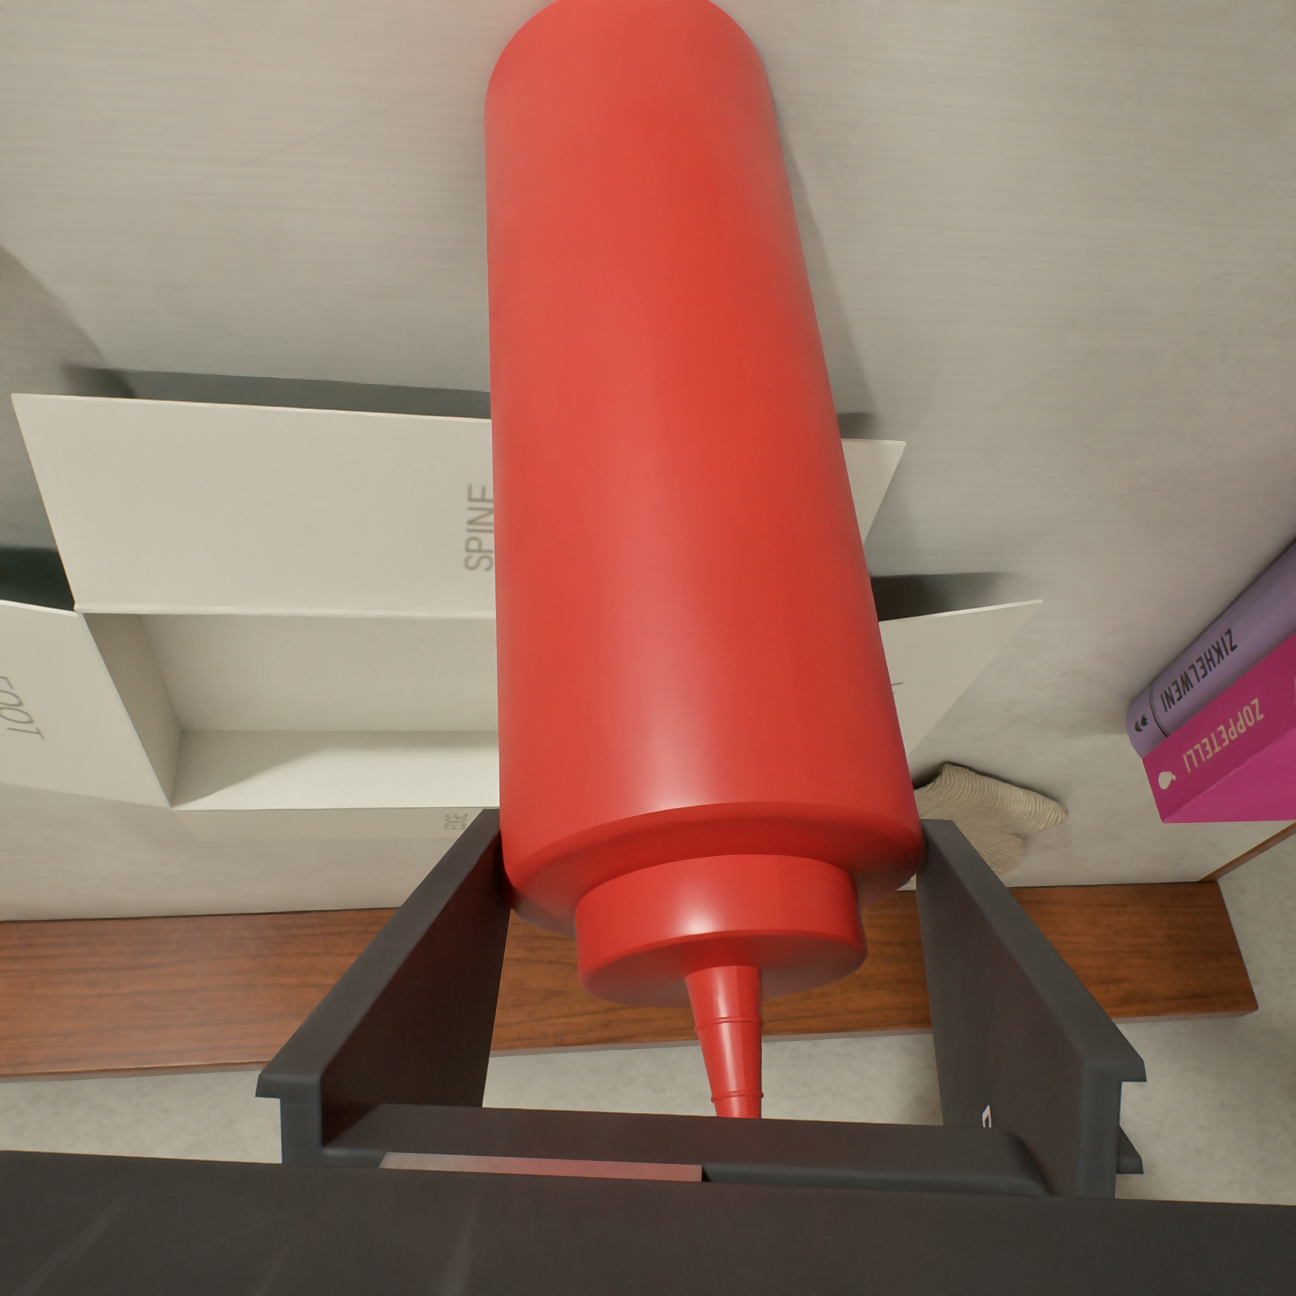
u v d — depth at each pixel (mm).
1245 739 402
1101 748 527
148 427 266
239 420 267
